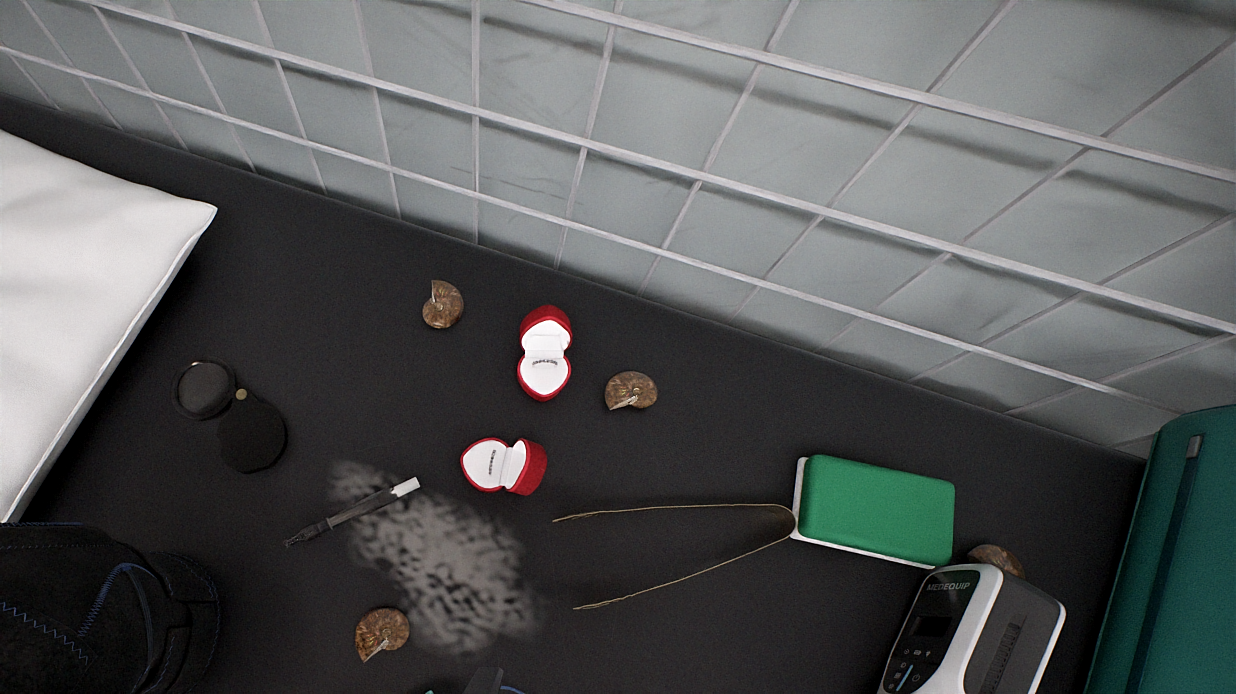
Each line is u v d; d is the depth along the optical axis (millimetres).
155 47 650
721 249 605
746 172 508
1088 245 451
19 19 696
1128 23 325
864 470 422
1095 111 369
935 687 361
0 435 420
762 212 541
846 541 414
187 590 393
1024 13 338
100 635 287
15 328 425
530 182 621
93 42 683
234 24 575
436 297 489
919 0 351
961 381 652
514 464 450
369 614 435
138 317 464
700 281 664
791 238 556
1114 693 380
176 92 711
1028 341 562
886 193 476
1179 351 437
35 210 446
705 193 546
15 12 687
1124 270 395
